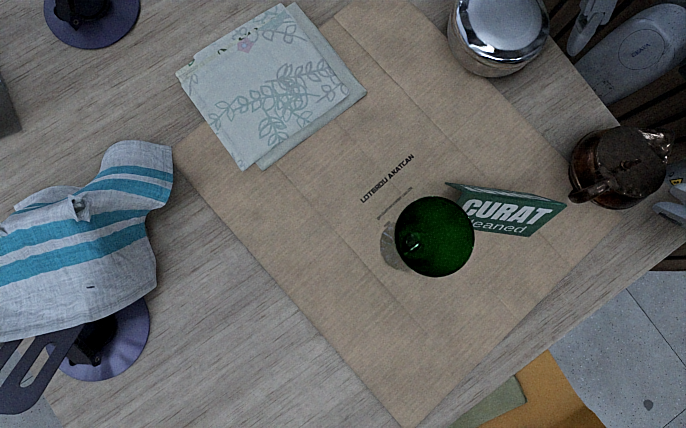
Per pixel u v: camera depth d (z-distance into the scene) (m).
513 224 0.395
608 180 0.347
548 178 0.426
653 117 0.827
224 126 0.417
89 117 0.422
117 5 0.437
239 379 0.392
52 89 0.424
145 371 0.390
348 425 0.390
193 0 0.443
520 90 0.443
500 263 0.412
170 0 0.442
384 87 0.433
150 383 0.389
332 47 0.437
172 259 0.405
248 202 0.411
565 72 0.447
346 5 0.444
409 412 0.390
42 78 0.425
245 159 0.410
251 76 0.421
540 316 0.410
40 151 0.415
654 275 1.174
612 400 1.122
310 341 0.399
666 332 1.153
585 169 0.385
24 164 0.413
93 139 0.419
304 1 0.448
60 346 0.300
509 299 0.407
